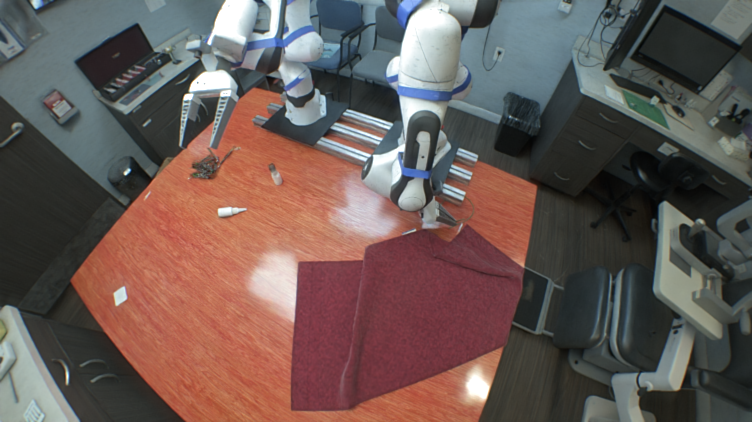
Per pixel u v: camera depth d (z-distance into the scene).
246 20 0.473
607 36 1.283
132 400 0.604
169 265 0.781
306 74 0.934
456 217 0.919
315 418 0.575
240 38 0.427
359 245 0.855
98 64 1.145
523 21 1.508
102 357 0.679
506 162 2.021
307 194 0.956
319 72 2.668
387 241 0.860
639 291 0.925
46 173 1.011
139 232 0.841
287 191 0.962
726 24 0.814
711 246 0.592
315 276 0.790
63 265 1.232
